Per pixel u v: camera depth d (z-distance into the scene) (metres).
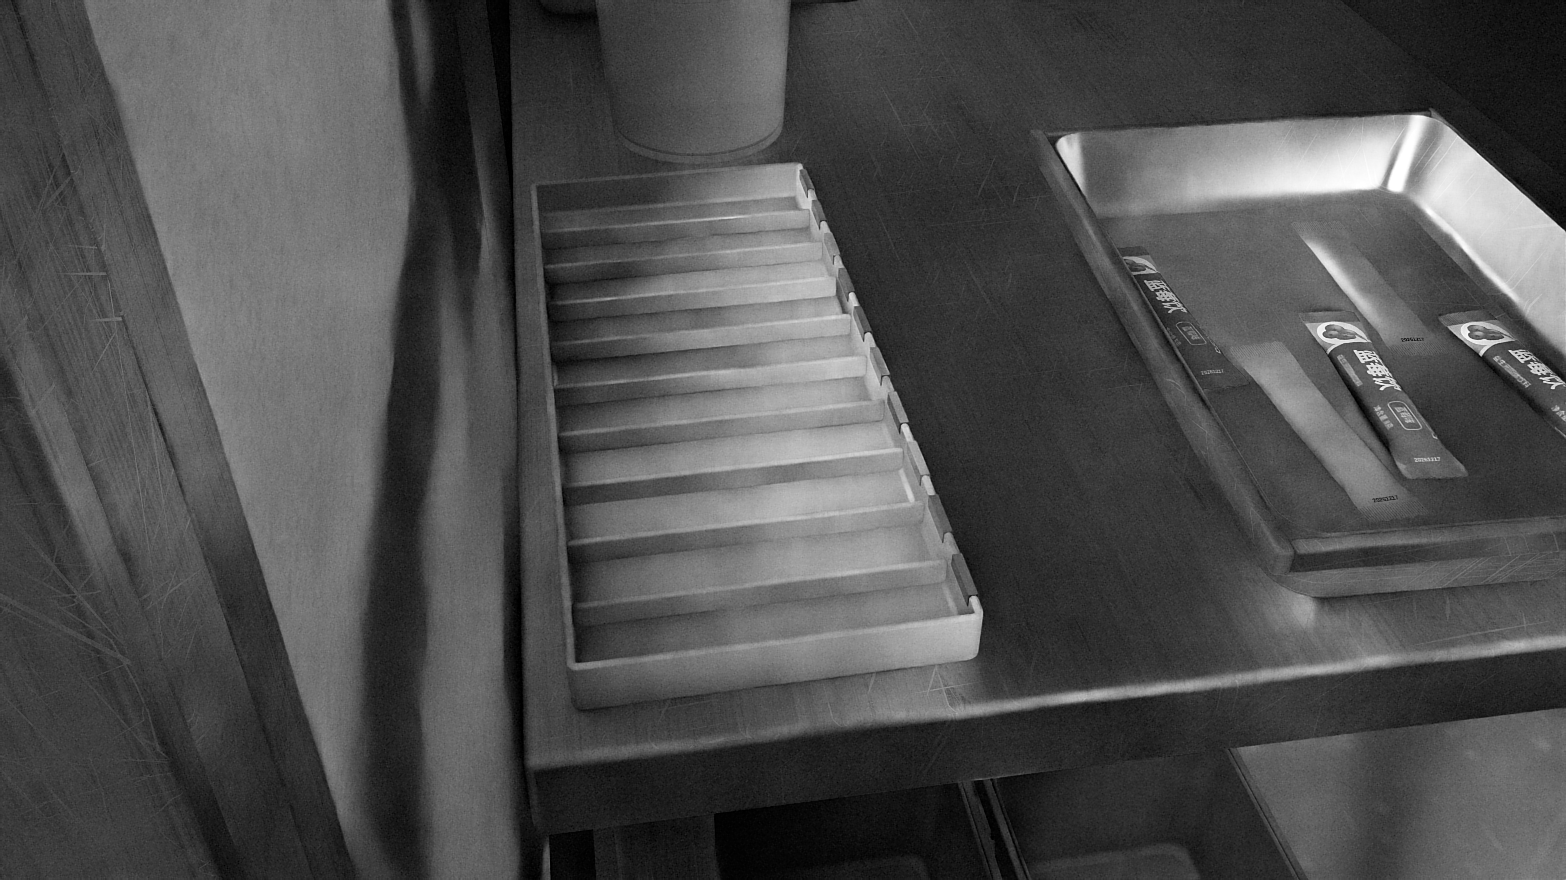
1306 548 0.472
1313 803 1.420
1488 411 0.599
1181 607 0.513
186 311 0.303
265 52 0.408
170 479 0.262
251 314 0.361
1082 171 0.723
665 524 0.541
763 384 0.611
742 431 0.583
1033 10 0.960
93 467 0.224
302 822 0.339
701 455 0.574
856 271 0.695
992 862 0.949
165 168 0.298
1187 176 0.732
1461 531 0.478
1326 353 0.625
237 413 0.338
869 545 0.532
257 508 0.348
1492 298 0.668
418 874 0.543
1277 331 0.647
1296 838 1.387
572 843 1.372
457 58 1.121
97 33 0.264
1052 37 0.924
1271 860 1.009
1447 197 0.715
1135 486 0.566
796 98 0.850
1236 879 1.058
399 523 0.578
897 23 0.942
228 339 0.336
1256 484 0.498
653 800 0.476
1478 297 0.669
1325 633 0.503
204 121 0.334
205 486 0.284
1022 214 0.740
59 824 0.253
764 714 0.472
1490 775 1.448
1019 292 0.680
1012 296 0.677
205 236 0.324
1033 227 0.729
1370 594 0.518
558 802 0.469
